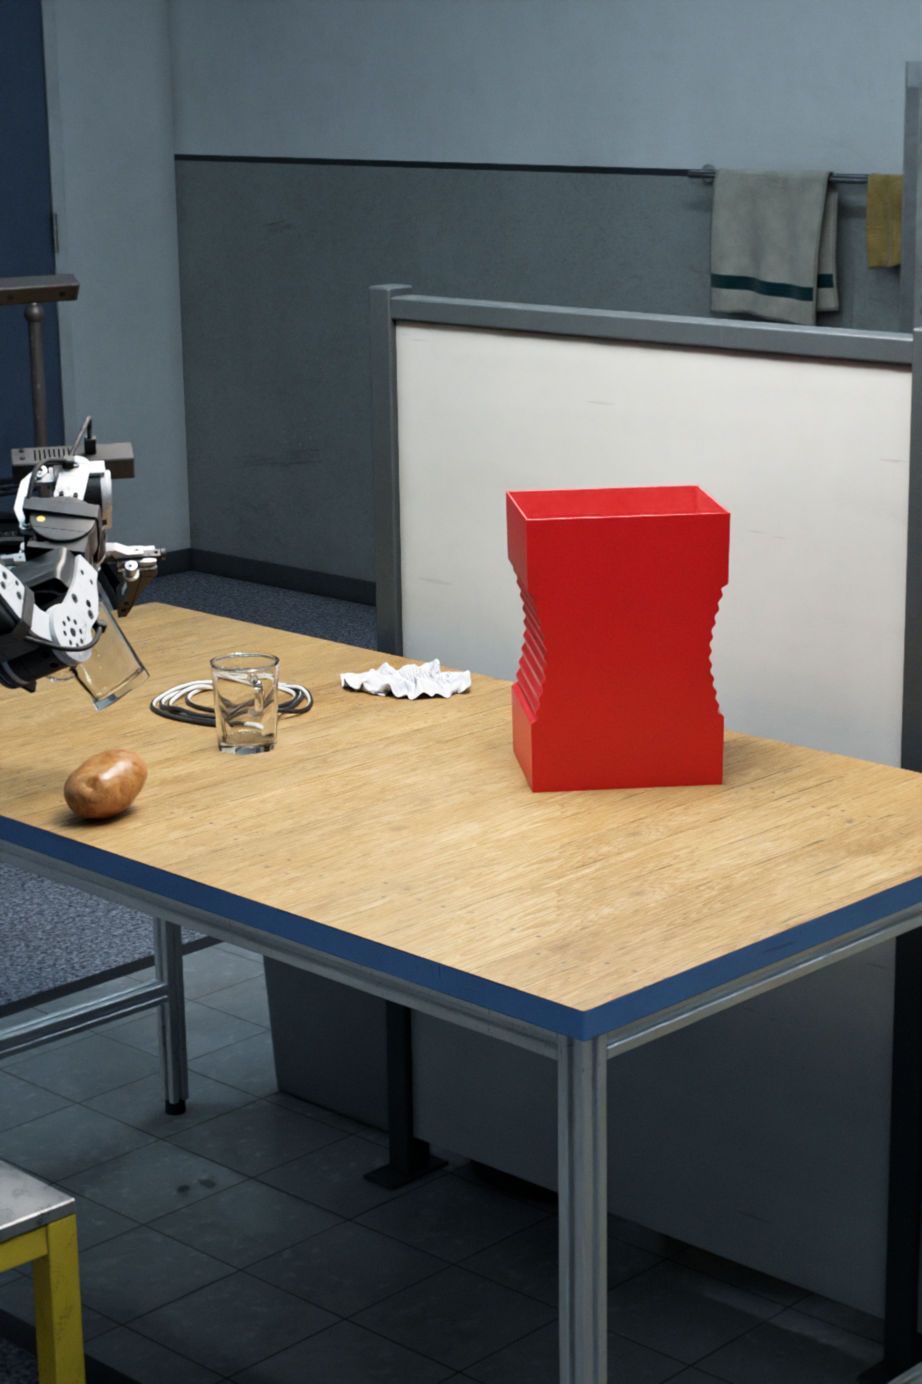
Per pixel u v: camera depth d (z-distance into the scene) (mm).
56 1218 2506
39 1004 4328
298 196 7251
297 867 2520
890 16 5805
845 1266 3128
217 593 7545
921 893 2474
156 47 7473
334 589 7444
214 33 7364
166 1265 3398
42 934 4671
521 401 3227
